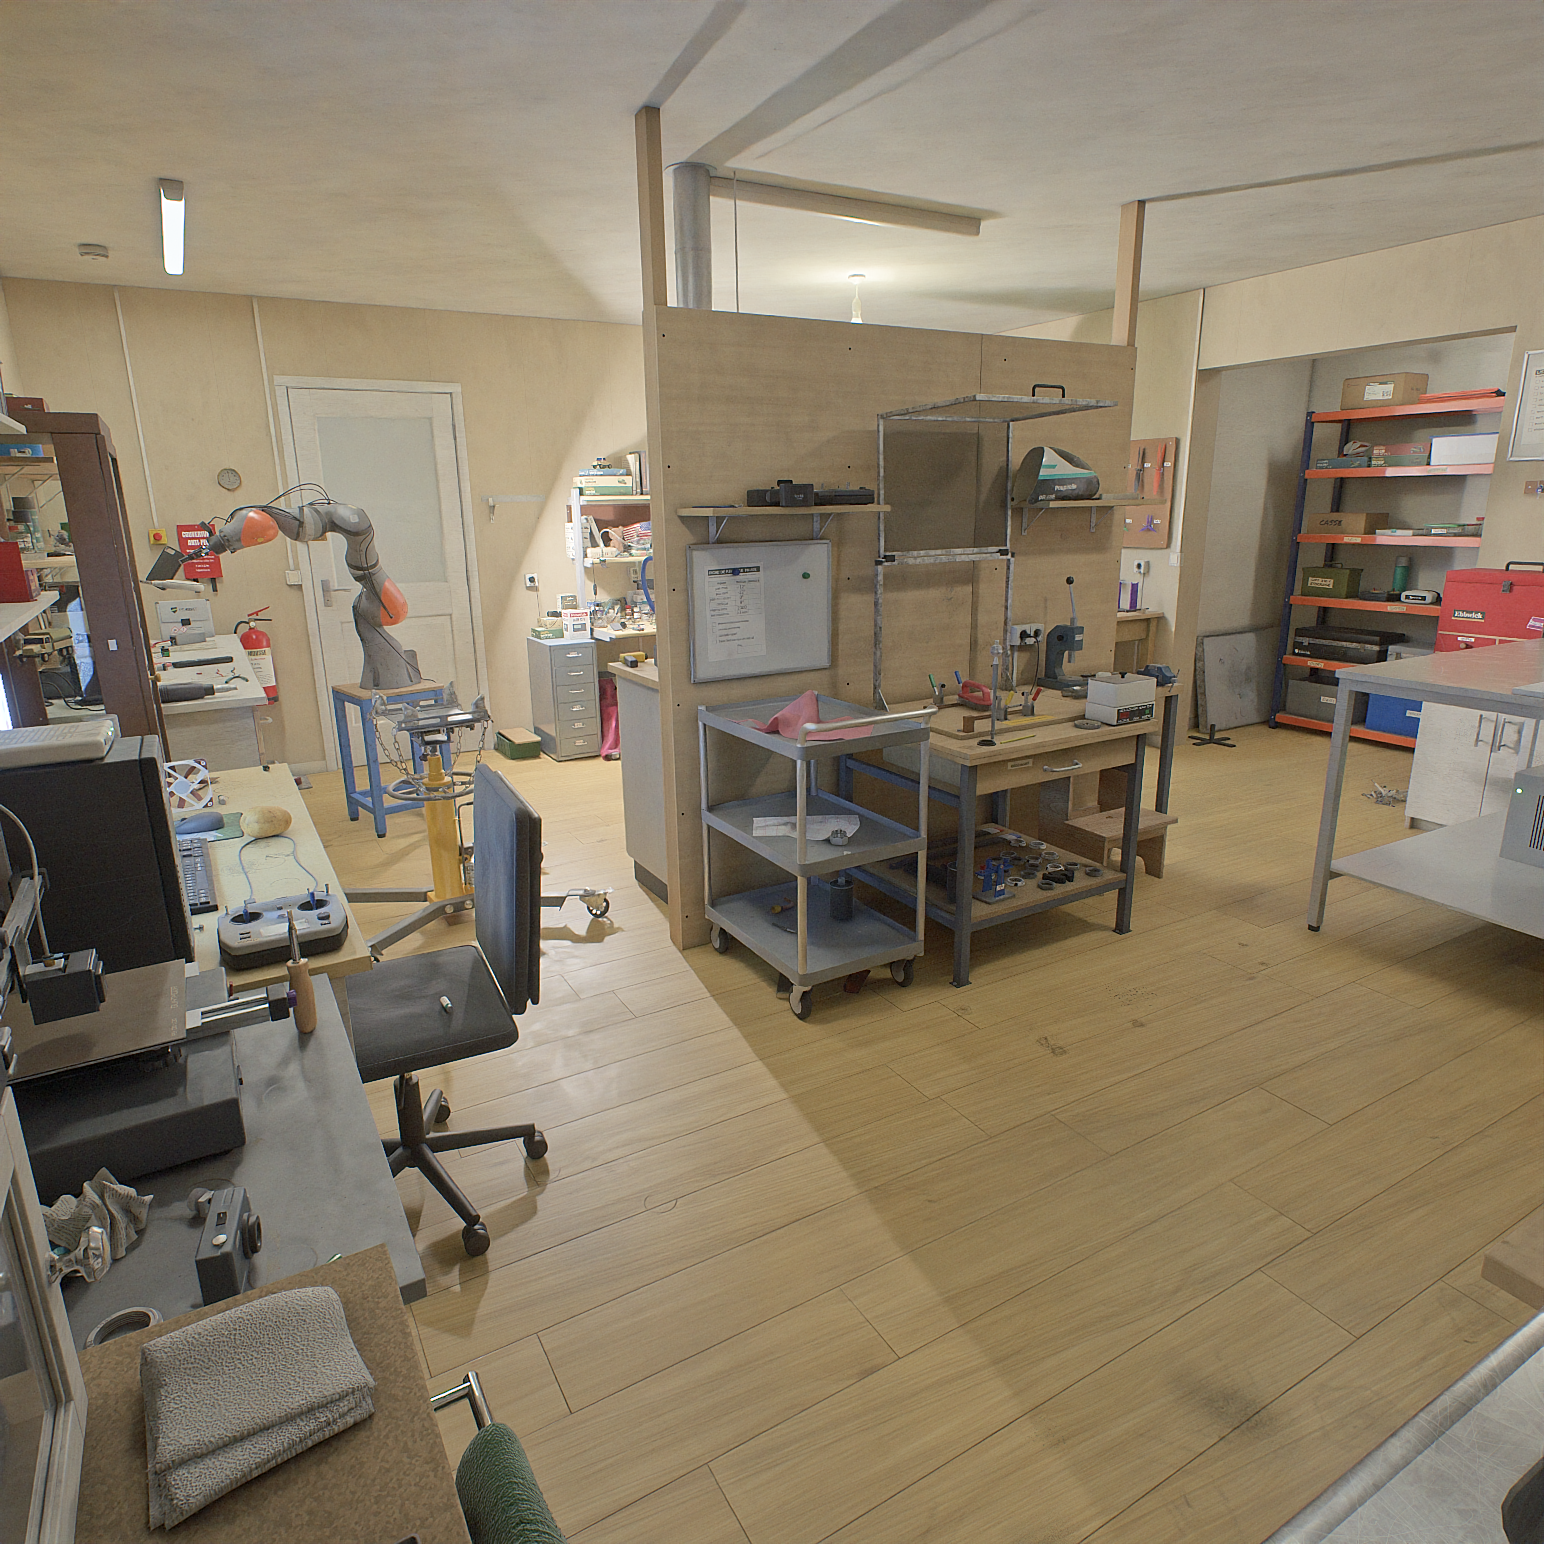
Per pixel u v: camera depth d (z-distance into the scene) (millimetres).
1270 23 2269
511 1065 2656
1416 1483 595
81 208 3496
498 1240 2025
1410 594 5528
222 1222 925
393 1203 1039
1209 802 4811
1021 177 3335
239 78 2464
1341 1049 2664
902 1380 1687
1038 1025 2811
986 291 5177
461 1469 731
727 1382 1689
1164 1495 1486
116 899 1445
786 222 3826
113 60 2354
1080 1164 2225
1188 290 5241
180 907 1490
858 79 2533
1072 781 3761
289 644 5408
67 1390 631
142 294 4755
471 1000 2051
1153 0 2154
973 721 2986
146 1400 668
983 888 3165
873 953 2935
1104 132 2934
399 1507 611
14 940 1059
